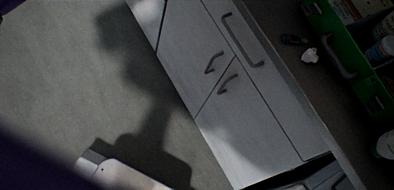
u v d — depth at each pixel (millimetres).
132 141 1618
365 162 795
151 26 1566
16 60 1643
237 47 1006
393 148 724
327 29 852
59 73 1662
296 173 1343
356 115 834
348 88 856
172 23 1345
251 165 1263
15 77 1615
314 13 830
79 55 1712
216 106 1313
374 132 827
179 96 1740
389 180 791
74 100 1631
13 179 83
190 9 1163
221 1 977
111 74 1711
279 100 934
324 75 855
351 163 787
